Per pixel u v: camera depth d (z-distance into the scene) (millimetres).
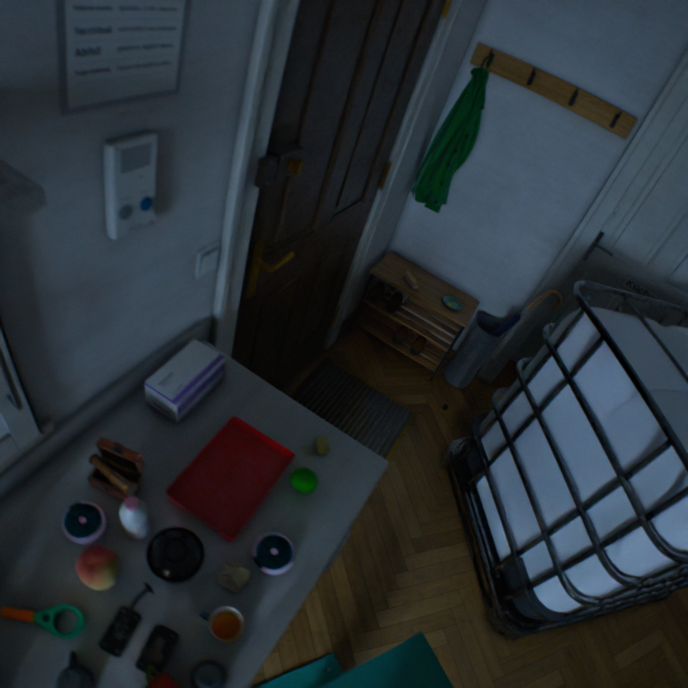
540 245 2263
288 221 1367
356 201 1832
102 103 567
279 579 840
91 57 506
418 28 1345
